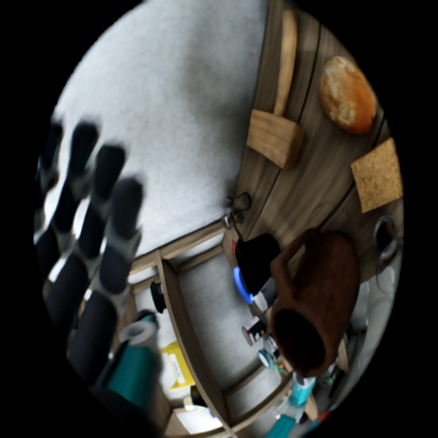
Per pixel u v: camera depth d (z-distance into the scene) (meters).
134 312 0.452
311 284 0.079
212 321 0.552
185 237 0.478
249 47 0.101
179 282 0.647
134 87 0.089
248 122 0.261
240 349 0.470
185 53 0.089
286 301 0.086
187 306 0.580
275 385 0.302
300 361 0.065
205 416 0.187
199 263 0.697
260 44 0.093
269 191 0.272
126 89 0.081
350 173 0.072
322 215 0.144
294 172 0.185
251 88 0.187
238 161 0.354
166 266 0.465
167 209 0.339
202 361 0.350
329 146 0.096
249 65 0.138
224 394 0.284
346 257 0.064
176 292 0.482
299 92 0.101
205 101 0.180
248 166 0.323
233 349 0.470
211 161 0.305
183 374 0.213
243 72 0.151
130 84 0.080
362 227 0.062
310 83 0.074
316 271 0.087
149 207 0.292
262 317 0.446
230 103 0.204
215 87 0.164
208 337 0.500
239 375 0.377
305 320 0.111
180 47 0.076
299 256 0.218
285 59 0.070
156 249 0.447
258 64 0.137
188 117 0.190
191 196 0.359
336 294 0.052
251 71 0.151
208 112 0.202
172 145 0.217
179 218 0.399
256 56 0.120
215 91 0.171
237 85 0.174
